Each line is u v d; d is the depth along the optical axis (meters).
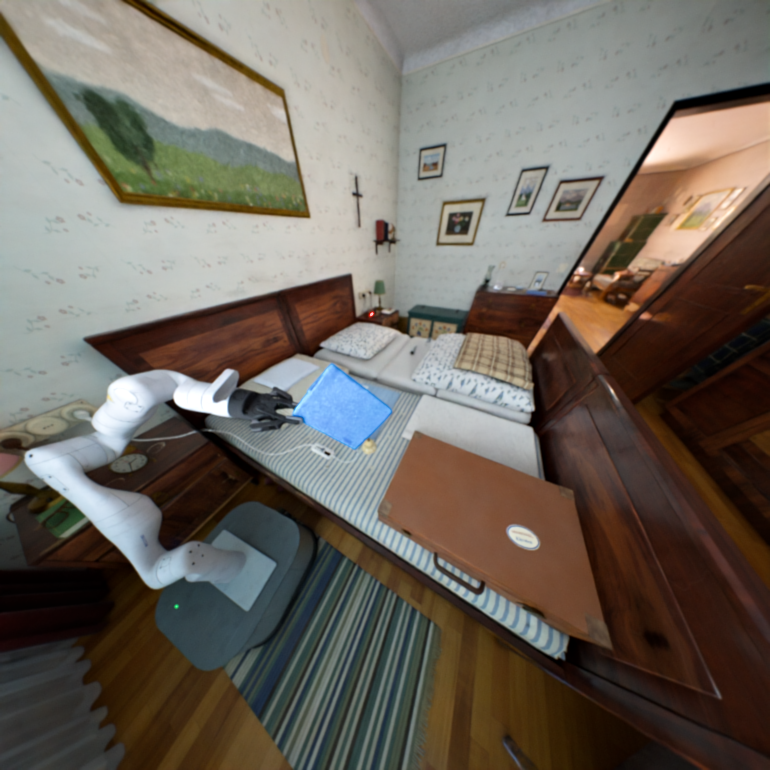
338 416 0.458
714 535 0.348
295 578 0.839
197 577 0.584
